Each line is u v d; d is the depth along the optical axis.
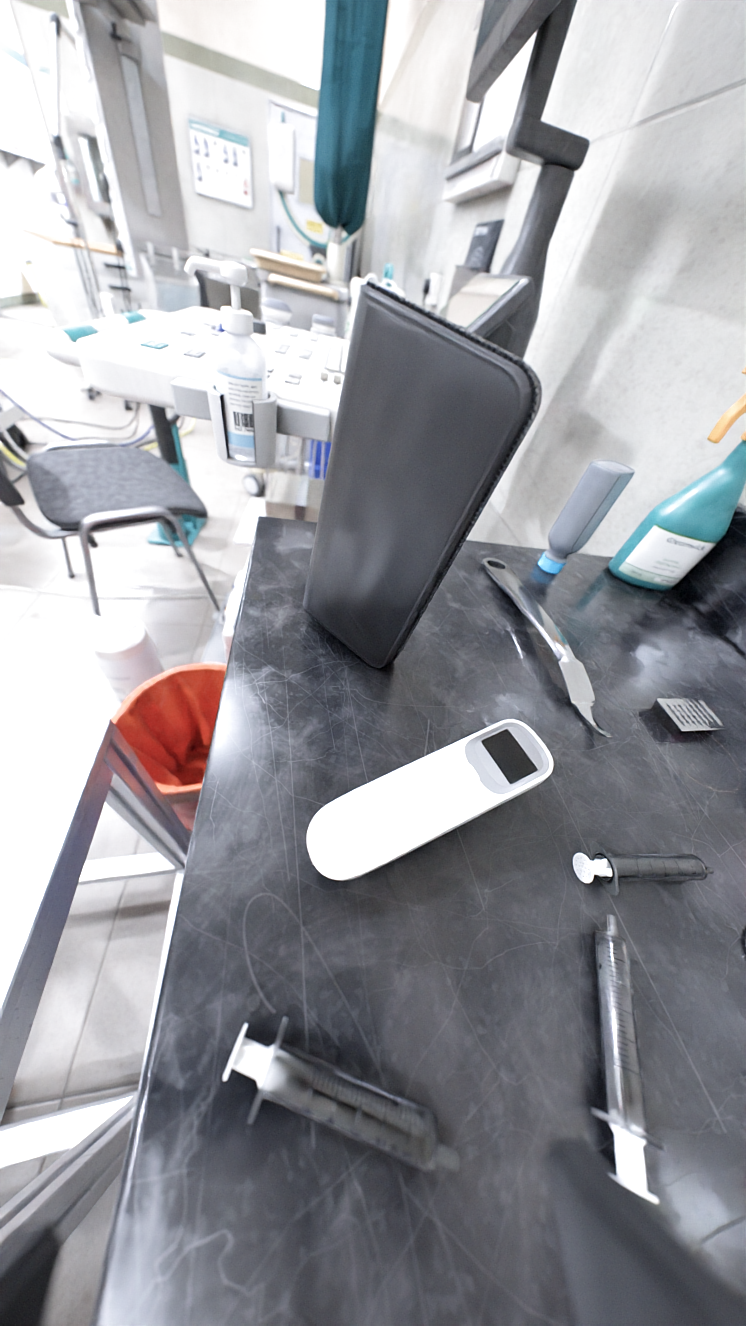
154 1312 0.099
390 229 2.343
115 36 1.341
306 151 3.022
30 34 2.674
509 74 0.856
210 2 2.662
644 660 0.347
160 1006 0.138
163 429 1.526
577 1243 0.056
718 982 0.177
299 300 1.610
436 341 0.137
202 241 3.513
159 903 0.815
